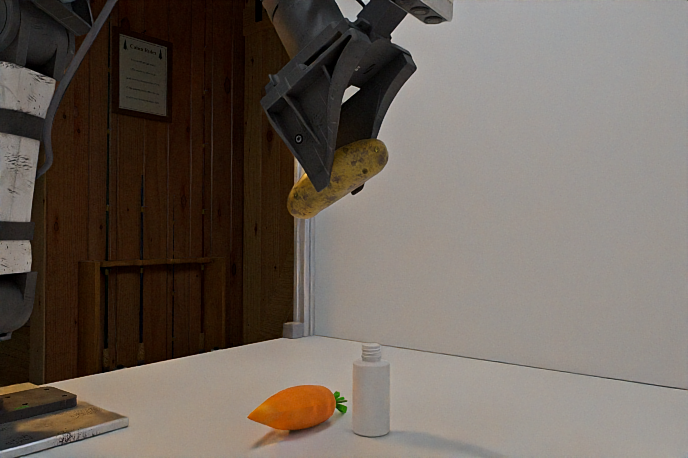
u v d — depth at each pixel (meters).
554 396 0.708
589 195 0.816
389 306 1.019
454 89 0.945
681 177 0.747
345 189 0.479
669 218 0.755
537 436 0.567
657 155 0.764
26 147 0.556
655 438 0.564
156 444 0.540
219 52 2.583
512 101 0.885
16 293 0.573
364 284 1.052
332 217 1.098
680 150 0.748
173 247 2.316
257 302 2.558
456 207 0.941
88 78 2.117
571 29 0.833
